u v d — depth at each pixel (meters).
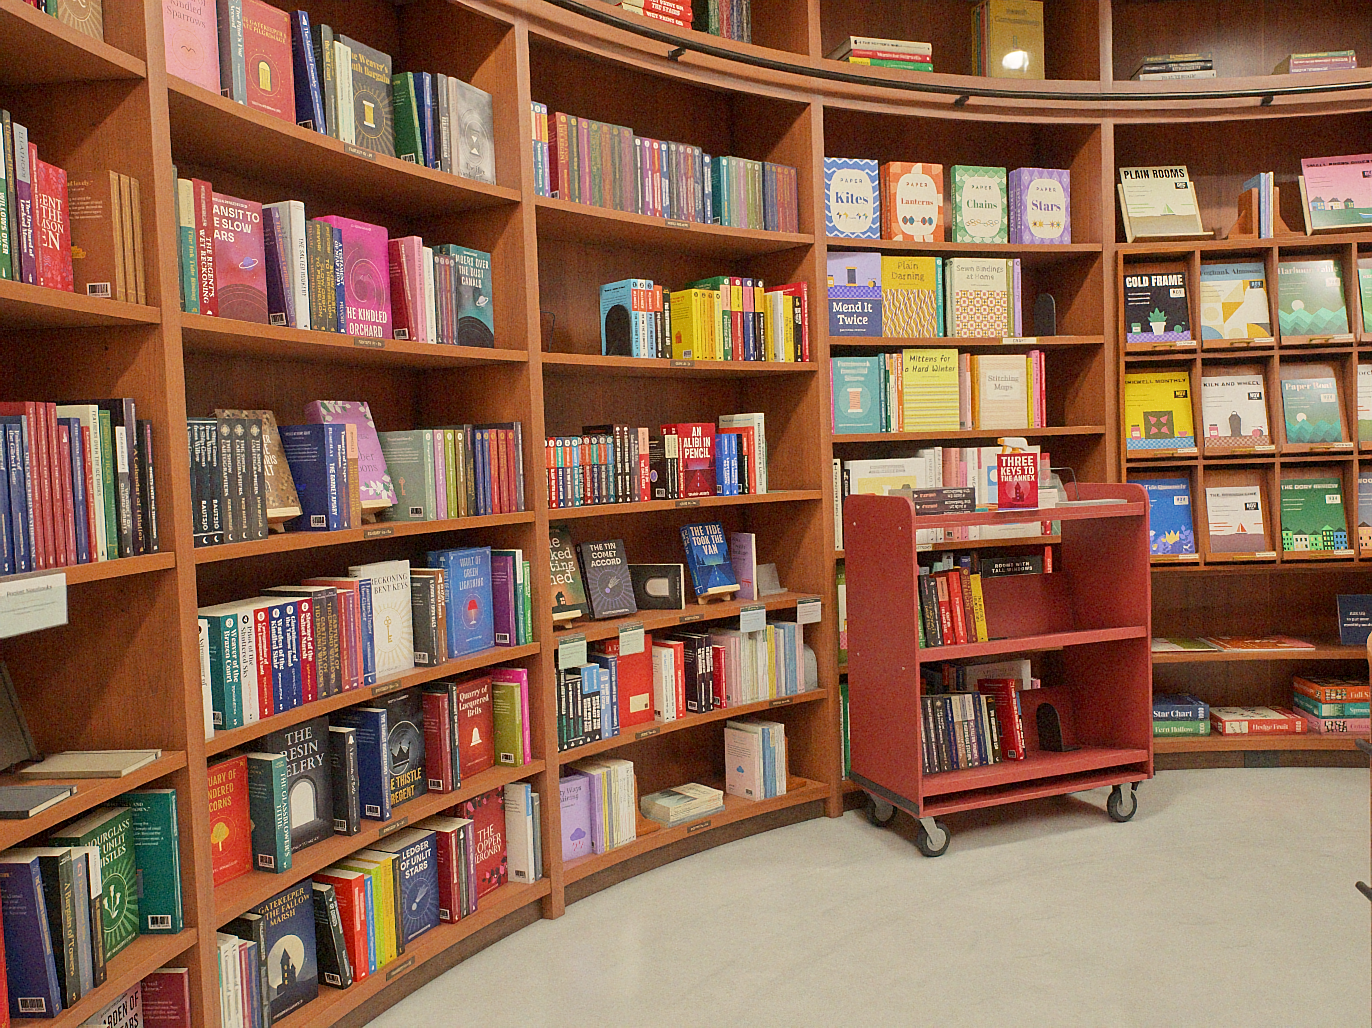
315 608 2.156
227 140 2.107
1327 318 3.662
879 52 3.497
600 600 3.058
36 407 1.538
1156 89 3.693
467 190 2.564
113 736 1.815
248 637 1.988
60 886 1.554
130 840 1.780
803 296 3.381
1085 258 3.789
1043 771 3.190
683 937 2.654
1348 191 3.790
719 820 3.224
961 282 3.617
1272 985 2.324
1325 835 3.172
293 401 2.493
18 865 1.498
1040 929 2.629
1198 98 3.636
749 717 3.712
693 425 3.188
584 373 3.176
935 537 3.625
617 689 2.974
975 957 2.498
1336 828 3.224
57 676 1.814
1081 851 3.115
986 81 3.597
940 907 2.773
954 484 3.639
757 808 3.312
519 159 2.686
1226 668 4.088
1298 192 3.978
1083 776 3.325
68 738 1.819
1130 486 3.331
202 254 1.897
